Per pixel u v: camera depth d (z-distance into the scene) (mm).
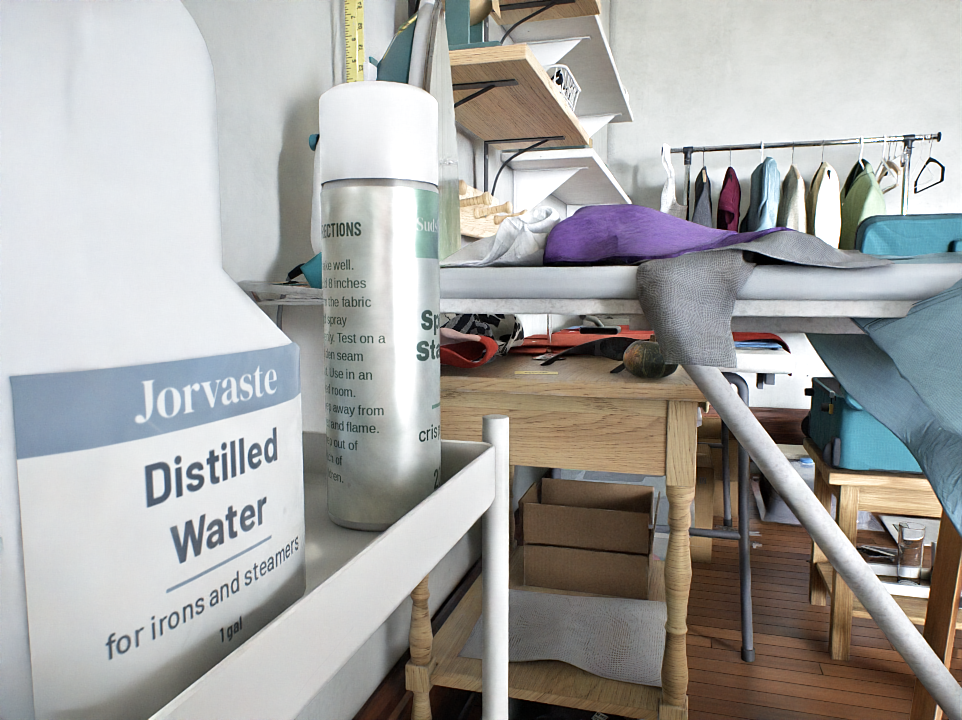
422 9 705
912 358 436
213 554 209
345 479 397
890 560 2326
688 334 458
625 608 1311
